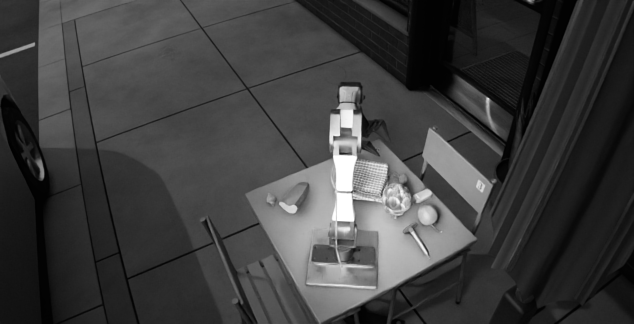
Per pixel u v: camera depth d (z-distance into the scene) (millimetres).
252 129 3103
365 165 1619
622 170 478
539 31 2047
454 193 2573
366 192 1554
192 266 2314
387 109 3180
